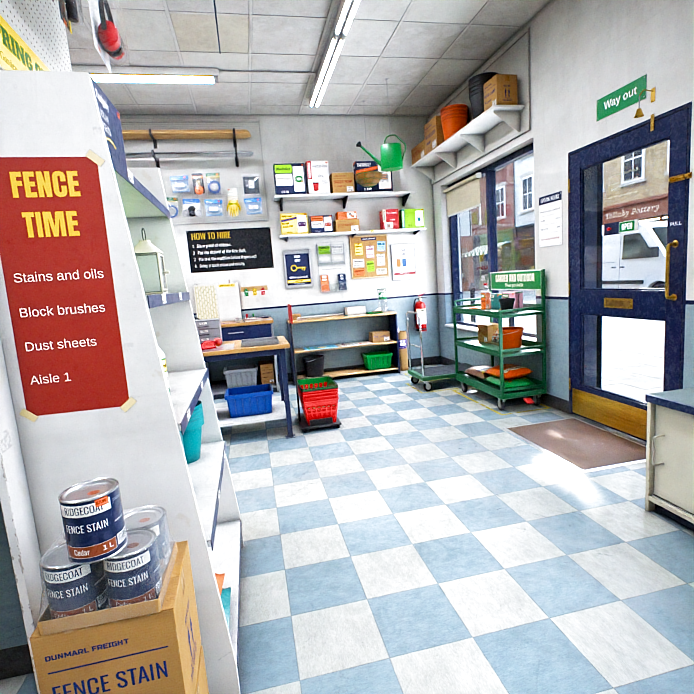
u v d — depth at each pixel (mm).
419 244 6205
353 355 6201
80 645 935
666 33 2703
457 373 4860
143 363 1199
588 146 3384
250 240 5724
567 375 3873
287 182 5492
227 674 1358
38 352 1142
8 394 1130
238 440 3846
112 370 1184
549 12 3640
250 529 2420
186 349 2079
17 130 1075
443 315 6229
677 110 2685
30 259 1113
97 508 907
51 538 1204
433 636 1617
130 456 1221
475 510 2444
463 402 4474
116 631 948
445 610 1737
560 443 3259
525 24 3940
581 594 1768
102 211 1133
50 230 1114
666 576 1833
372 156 4968
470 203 5283
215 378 5848
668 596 1724
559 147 3686
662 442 2217
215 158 5505
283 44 3975
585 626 1611
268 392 3884
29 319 1128
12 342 1127
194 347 2086
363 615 1742
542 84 3807
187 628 1096
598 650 1508
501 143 4438
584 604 1715
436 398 4688
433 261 6278
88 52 3874
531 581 1862
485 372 4545
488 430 3645
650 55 2819
